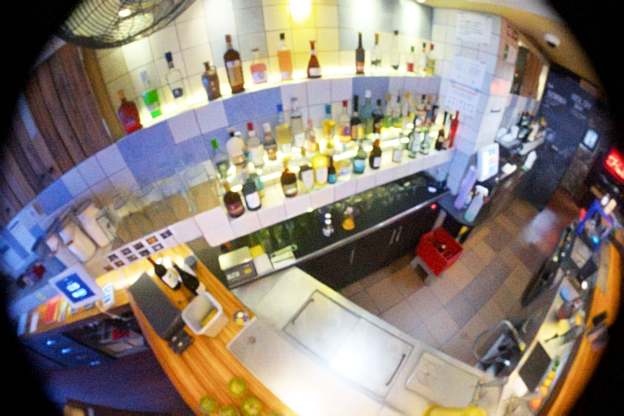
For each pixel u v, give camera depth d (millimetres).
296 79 1052
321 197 1197
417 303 1889
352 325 1029
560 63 1121
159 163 929
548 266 1282
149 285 968
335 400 673
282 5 771
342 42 1037
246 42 851
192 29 683
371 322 1018
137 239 833
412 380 773
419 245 1964
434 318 1752
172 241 931
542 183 2384
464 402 629
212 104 883
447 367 780
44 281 614
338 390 703
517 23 577
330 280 1733
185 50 741
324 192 1182
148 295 923
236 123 1004
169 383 1379
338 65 1138
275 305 1119
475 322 1632
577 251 1038
